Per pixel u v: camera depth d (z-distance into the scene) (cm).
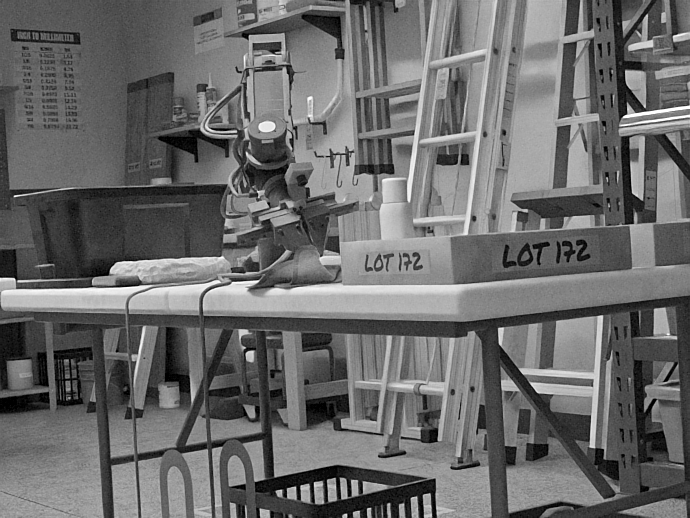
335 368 599.3
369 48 548.8
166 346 730.3
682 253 186.1
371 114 559.9
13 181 708.1
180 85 700.6
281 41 223.9
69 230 258.5
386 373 463.2
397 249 170.5
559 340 482.4
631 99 379.9
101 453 275.4
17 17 711.8
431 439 491.1
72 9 731.8
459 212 523.5
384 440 467.0
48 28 722.7
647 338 368.6
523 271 168.1
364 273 176.9
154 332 625.8
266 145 196.3
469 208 443.8
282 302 188.0
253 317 203.5
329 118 591.8
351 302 174.4
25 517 396.7
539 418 442.9
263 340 300.3
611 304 190.1
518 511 237.4
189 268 247.1
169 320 225.8
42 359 706.7
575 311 185.3
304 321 192.1
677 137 427.2
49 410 670.0
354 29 541.7
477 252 163.6
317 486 418.3
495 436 175.7
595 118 431.1
